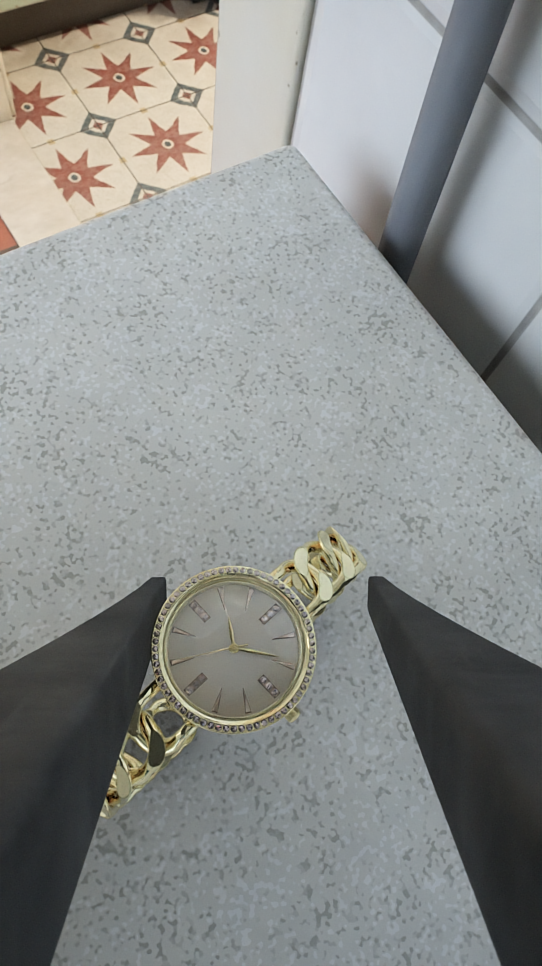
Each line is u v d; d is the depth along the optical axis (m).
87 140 1.373
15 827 0.071
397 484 0.225
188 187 0.260
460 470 0.229
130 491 0.213
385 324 0.247
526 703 0.098
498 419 0.238
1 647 0.192
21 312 0.232
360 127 0.291
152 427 0.222
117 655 0.120
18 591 0.198
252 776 0.187
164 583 0.173
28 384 0.223
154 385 0.228
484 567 0.218
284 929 0.175
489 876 0.083
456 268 0.282
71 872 0.088
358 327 0.246
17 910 0.068
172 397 0.227
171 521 0.211
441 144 0.227
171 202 0.256
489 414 0.239
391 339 0.245
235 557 0.209
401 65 0.256
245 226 0.256
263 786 0.187
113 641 0.125
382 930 0.178
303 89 0.312
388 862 0.184
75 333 0.231
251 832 0.182
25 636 0.194
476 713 0.095
